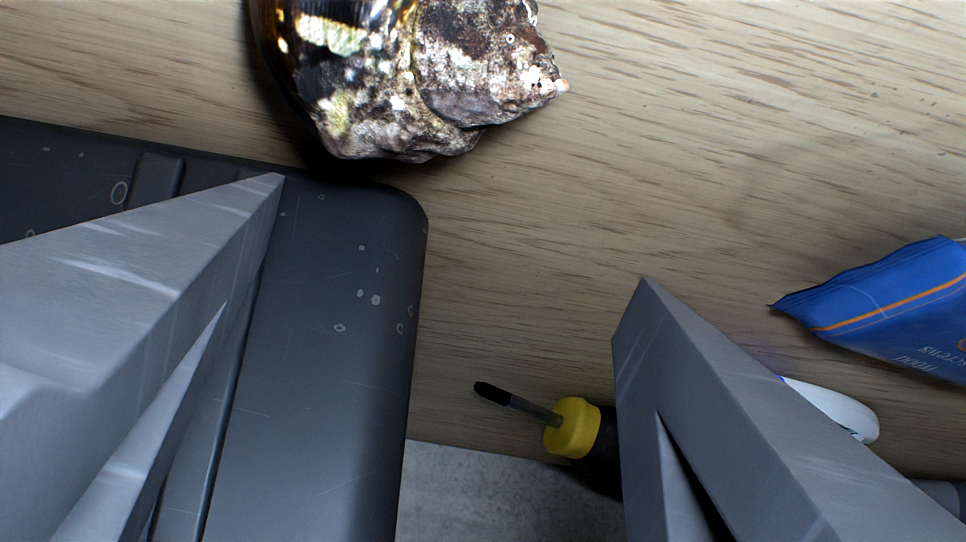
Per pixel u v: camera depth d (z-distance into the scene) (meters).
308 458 0.230
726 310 0.322
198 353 0.097
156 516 0.216
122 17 0.212
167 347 0.080
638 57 0.205
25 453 0.052
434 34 0.165
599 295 0.323
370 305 0.248
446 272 0.320
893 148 0.223
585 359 0.382
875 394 0.381
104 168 0.251
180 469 0.220
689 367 0.106
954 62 0.192
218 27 0.212
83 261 0.078
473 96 0.168
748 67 0.203
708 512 0.105
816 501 0.081
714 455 0.097
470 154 0.250
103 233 0.084
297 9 0.166
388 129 0.175
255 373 0.236
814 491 0.082
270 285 0.246
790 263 0.284
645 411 0.113
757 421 0.092
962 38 0.185
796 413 0.097
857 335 0.281
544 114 0.229
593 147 0.239
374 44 0.165
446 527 0.530
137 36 0.218
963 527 0.084
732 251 0.282
